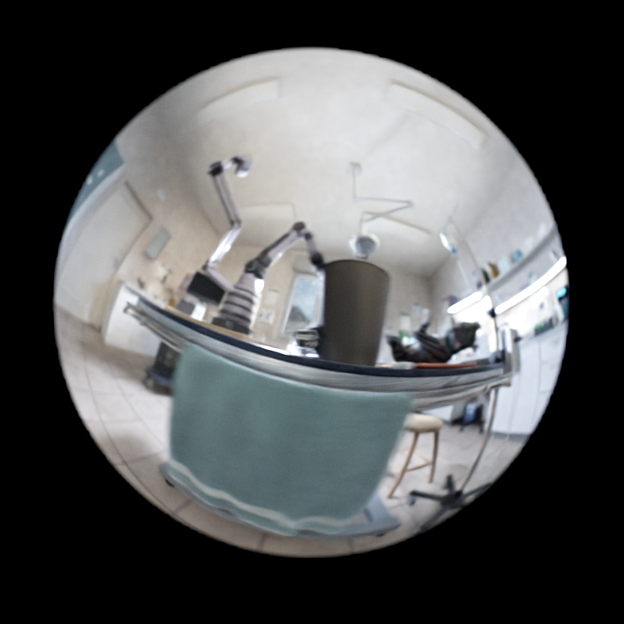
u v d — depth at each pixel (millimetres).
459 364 244
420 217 1569
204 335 229
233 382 135
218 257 446
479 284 1089
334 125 766
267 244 2982
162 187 1002
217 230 2678
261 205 1994
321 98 438
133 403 302
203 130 621
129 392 347
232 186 1665
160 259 1524
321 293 447
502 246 679
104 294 583
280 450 106
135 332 963
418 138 580
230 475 77
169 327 235
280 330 2382
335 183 1525
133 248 946
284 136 952
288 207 1975
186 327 235
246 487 67
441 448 457
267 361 212
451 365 245
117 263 753
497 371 148
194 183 1480
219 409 116
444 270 2115
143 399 420
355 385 194
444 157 612
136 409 284
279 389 134
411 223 1731
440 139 432
